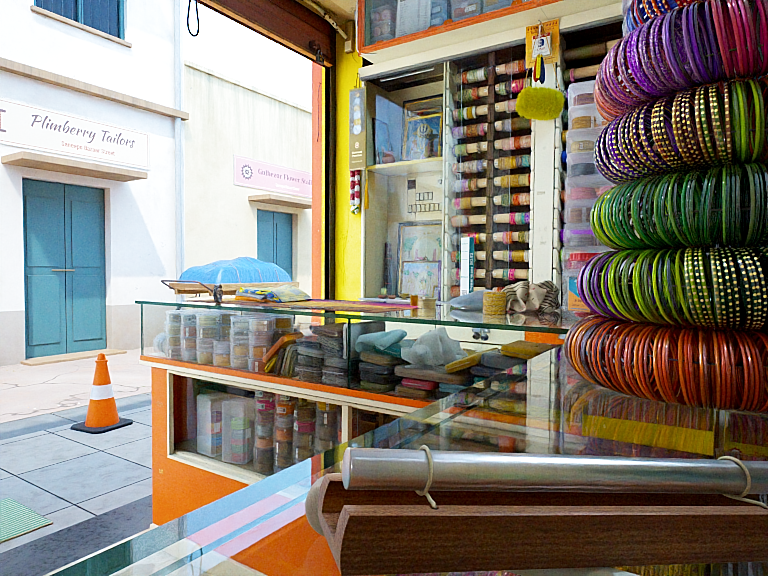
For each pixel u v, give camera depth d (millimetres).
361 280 3205
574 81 2553
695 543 197
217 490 1834
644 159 498
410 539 167
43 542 2055
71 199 6366
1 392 4508
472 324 1229
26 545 2032
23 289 5847
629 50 490
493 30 2627
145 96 7010
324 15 3023
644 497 234
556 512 185
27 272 5984
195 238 7732
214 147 7975
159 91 7181
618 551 188
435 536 169
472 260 1775
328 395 1488
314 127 3381
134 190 6914
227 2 2564
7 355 5733
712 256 444
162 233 7276
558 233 2583
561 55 2544
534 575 195
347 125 3236
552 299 1535
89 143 6398
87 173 6196
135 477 2699
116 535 2113
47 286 6154
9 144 5685
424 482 185
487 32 2649
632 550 190
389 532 165
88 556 1958
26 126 5818
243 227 8498
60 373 5333
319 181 3371
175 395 2104
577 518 184
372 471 180
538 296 1505
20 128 5770
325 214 3288
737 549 203
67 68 6175
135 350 6854
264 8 2771
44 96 5975
